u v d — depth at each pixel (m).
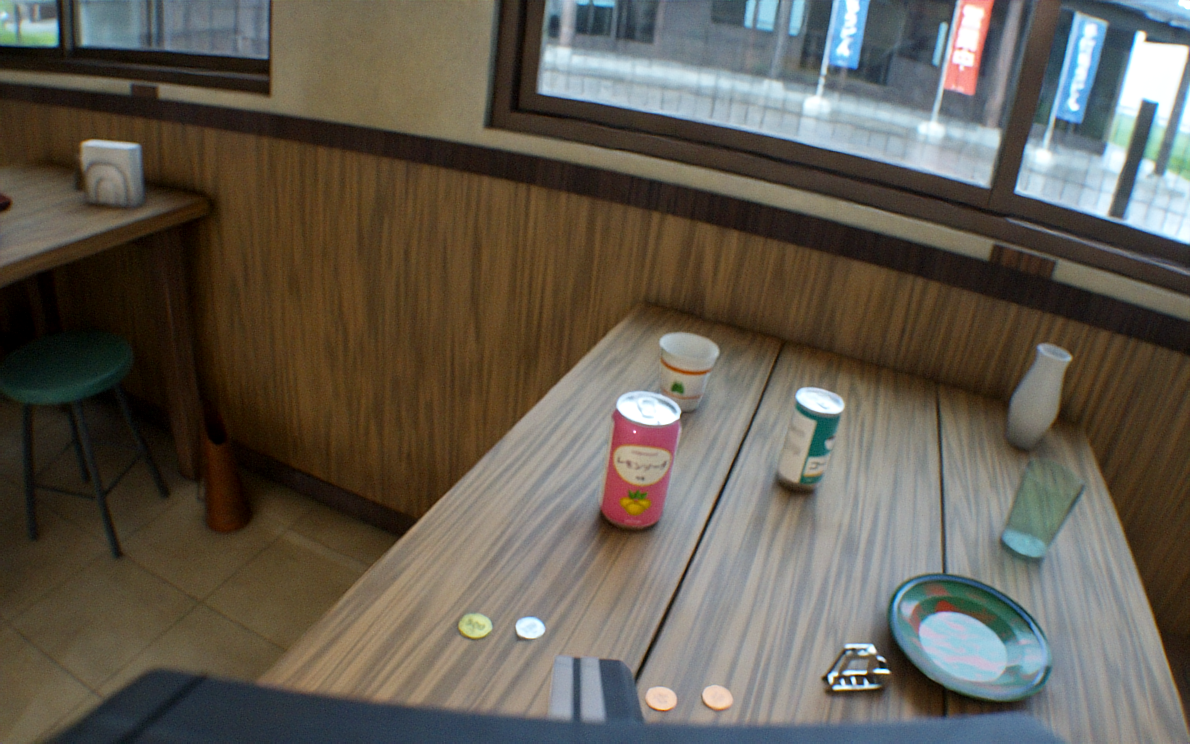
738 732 0.065
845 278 1.151
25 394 1.307
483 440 1.546
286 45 1.370
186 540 1.618
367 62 1.318
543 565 0.678
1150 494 1.071
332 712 0.063
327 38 1.330
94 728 0.053
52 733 1.109
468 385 1.507
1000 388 1.116
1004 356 1.095
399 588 0.627
